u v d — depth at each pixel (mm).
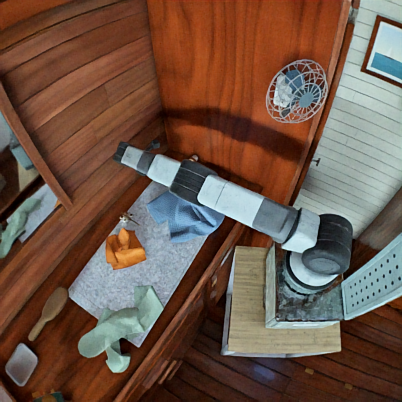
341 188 1523
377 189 1351
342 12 414
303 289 607
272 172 918
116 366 581
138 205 960
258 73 660
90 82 638
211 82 772
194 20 627
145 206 956
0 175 493
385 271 417
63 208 722
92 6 303
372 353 1209
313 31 487
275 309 593
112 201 968
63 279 768
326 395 1091
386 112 1010
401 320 1311
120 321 670
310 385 1148
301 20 482
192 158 1063
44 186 635
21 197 574
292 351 699
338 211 1677
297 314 569
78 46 543
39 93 513
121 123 833
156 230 887
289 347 709
